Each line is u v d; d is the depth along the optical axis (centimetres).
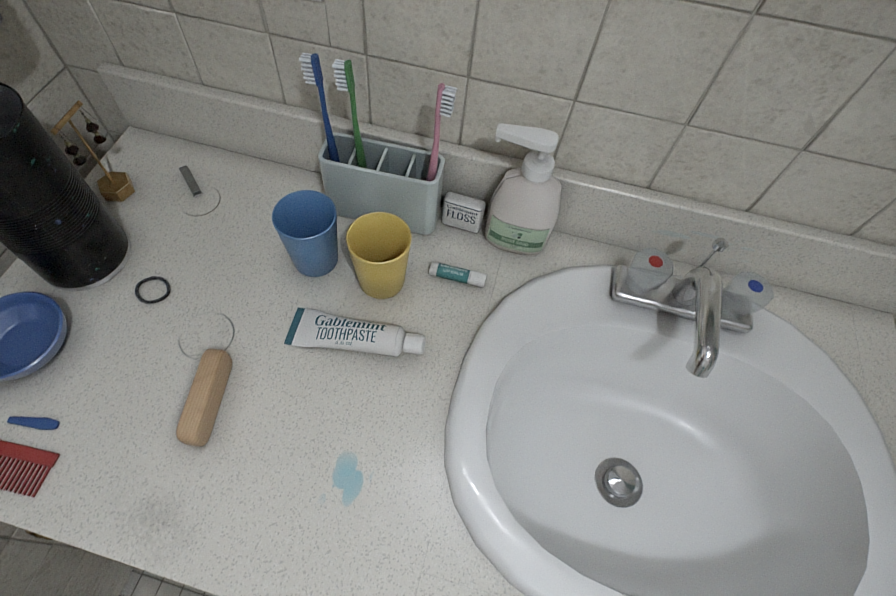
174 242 60.9
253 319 56.2
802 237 54.4
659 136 51.2
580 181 56.7
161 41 58.5
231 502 46.7
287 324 56.1
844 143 46.6
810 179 50.7
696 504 60.9
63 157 48.6
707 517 60.1
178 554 44.4
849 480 50.6
